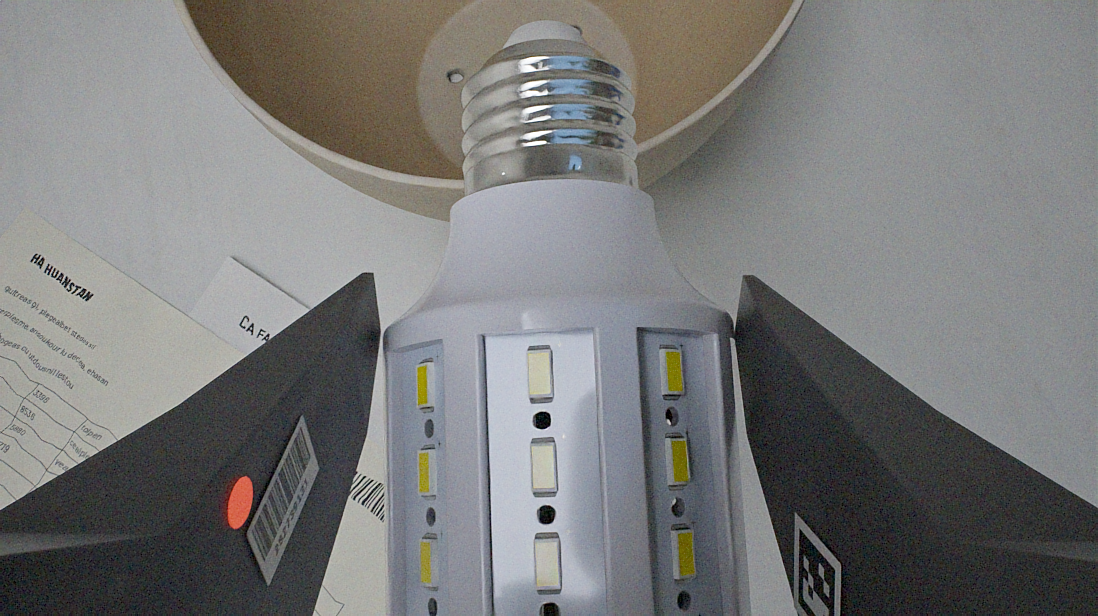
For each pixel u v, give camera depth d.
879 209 0.341
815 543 0.100
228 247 0.352
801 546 0.104
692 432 0.116
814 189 0.345
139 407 0.336
